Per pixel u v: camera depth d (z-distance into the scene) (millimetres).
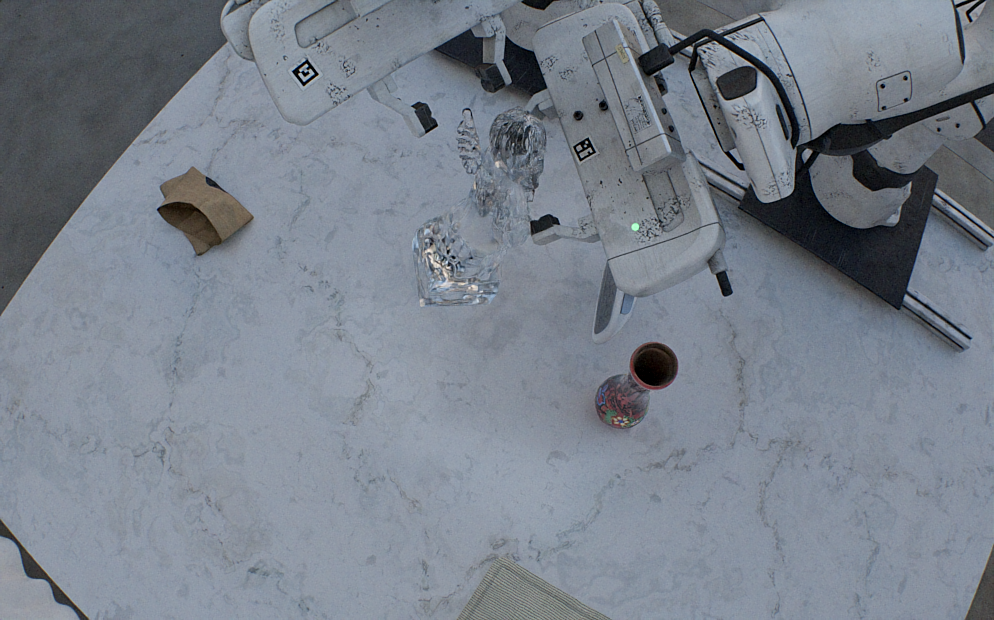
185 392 849
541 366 859
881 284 856
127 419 835
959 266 906
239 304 891
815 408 834
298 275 905
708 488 803
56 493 797
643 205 387
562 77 412
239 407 842
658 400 842
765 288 893
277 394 848
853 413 831
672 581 765
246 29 328
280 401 845
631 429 830
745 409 836
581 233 412
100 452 819
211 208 881
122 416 837
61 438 825
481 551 781
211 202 887
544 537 786
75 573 760
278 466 816
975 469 796
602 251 913
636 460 816
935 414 826
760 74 314
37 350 870
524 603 757
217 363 863
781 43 326
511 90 1008
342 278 902
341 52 343
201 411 840
